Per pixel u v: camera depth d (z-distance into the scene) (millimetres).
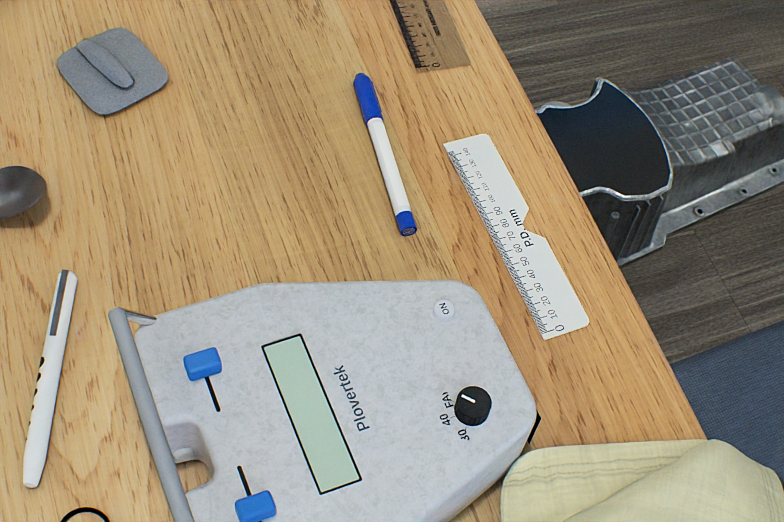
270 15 769
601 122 1546
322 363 560
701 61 1842
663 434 613
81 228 659
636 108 1567
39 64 730
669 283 1585
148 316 561
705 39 1874
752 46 1875
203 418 538
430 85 744
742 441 929
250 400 545
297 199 683
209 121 712
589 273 670
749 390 957
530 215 690
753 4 1938
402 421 545
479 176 702
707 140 1612
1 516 557
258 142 706
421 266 663
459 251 671
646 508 567
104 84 710
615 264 675
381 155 695
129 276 644
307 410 544
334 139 712
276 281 650
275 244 664
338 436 538
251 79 735
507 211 689
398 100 734
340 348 565
